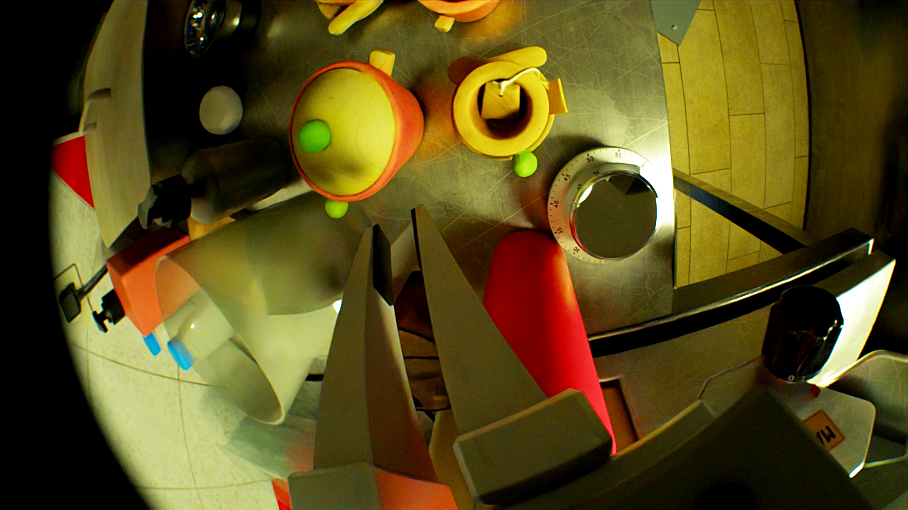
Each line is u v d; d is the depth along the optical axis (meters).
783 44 0.983
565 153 0.212
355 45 0.175
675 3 0.914
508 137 0.173
